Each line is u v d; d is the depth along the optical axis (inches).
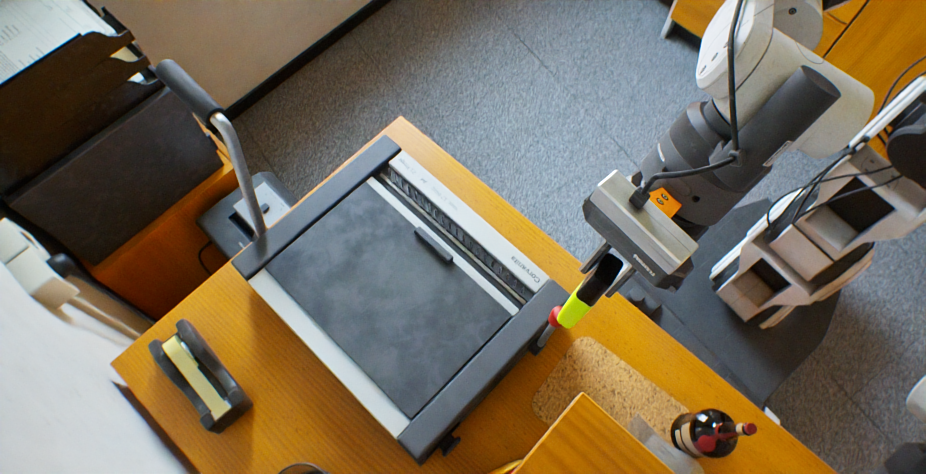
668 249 18.94
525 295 34.09
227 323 36.36
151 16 63.73
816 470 33.53
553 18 90.96
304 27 82.12
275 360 35.51
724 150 18.79
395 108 83.86
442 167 40.97
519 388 35.10
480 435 34.01
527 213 77.64
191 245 62.10
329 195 35.88
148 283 60.73
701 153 19.71
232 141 28.31
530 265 34.51
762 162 18.09
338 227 35.14
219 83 77.01
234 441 33.64
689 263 23.47
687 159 20.09
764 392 62.28
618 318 36.90
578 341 36.18
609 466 14.02
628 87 86.00
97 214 50.97
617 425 14.40
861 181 41.86
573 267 38.20
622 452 14.15
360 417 34.29
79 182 47.47
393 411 31.20
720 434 30.08
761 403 61.11
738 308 61.10
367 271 34.07
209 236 57.28
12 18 43.56
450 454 33.57
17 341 28.01
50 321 34.87
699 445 30.97
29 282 35.71
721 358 63.65
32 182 44.91
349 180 36.31
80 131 45.46
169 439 35.83
